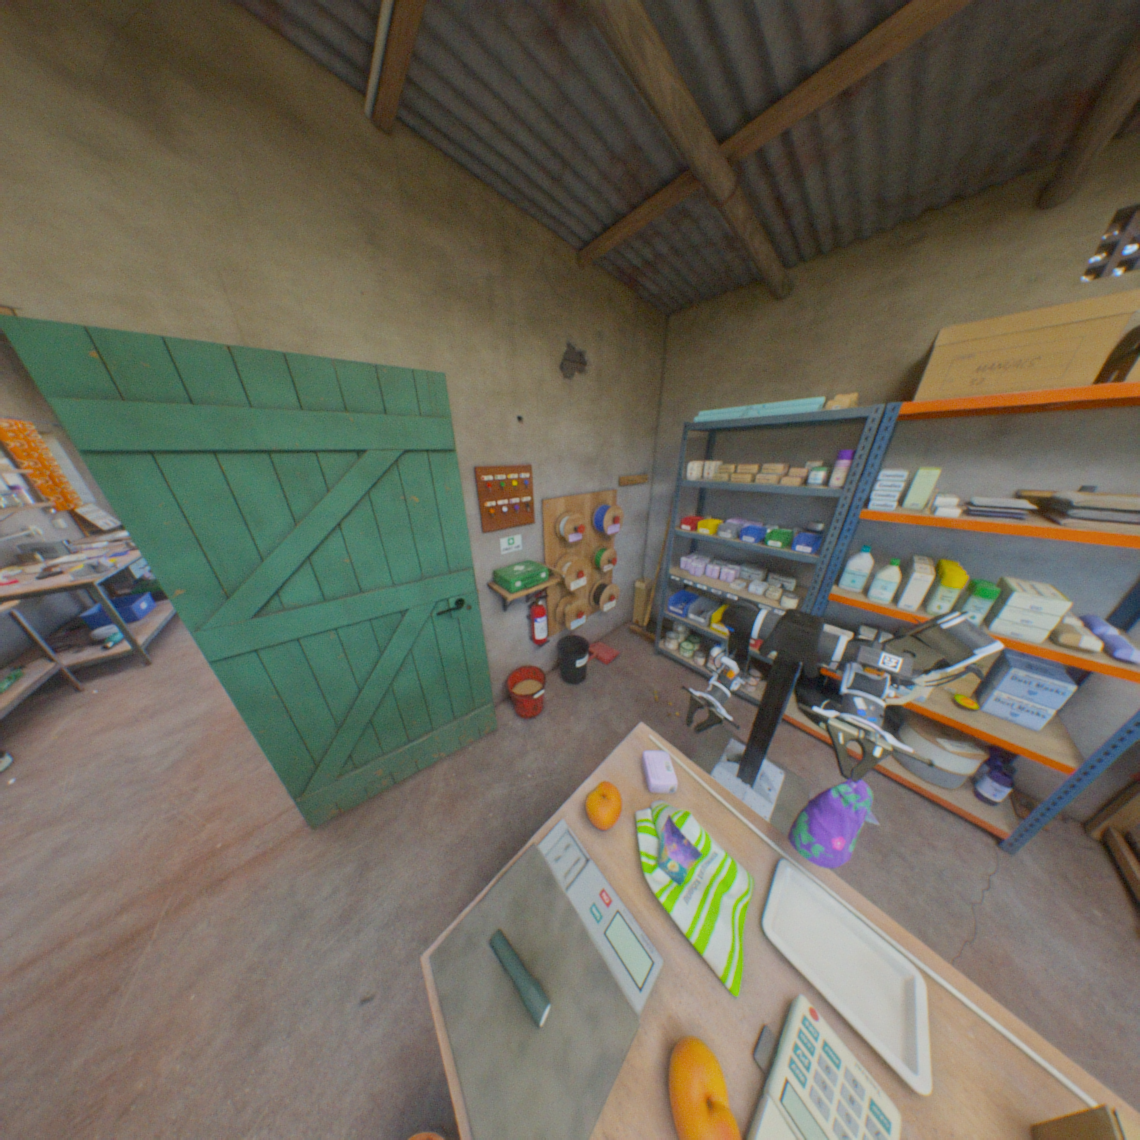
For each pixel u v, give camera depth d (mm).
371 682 1261
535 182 1148
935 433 1362
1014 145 971
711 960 479
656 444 2448
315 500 986
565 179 1131
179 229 743
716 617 2106
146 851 1280
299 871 1210
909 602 1283
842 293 1467
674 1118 357
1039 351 949
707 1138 331
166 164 710
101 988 949
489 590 1701
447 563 1314
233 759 1665
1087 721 1254
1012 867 1191
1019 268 1117
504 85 860
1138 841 1174
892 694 547
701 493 2258
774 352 1724
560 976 453
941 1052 412
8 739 1807
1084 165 903
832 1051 394
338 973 970
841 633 1554
